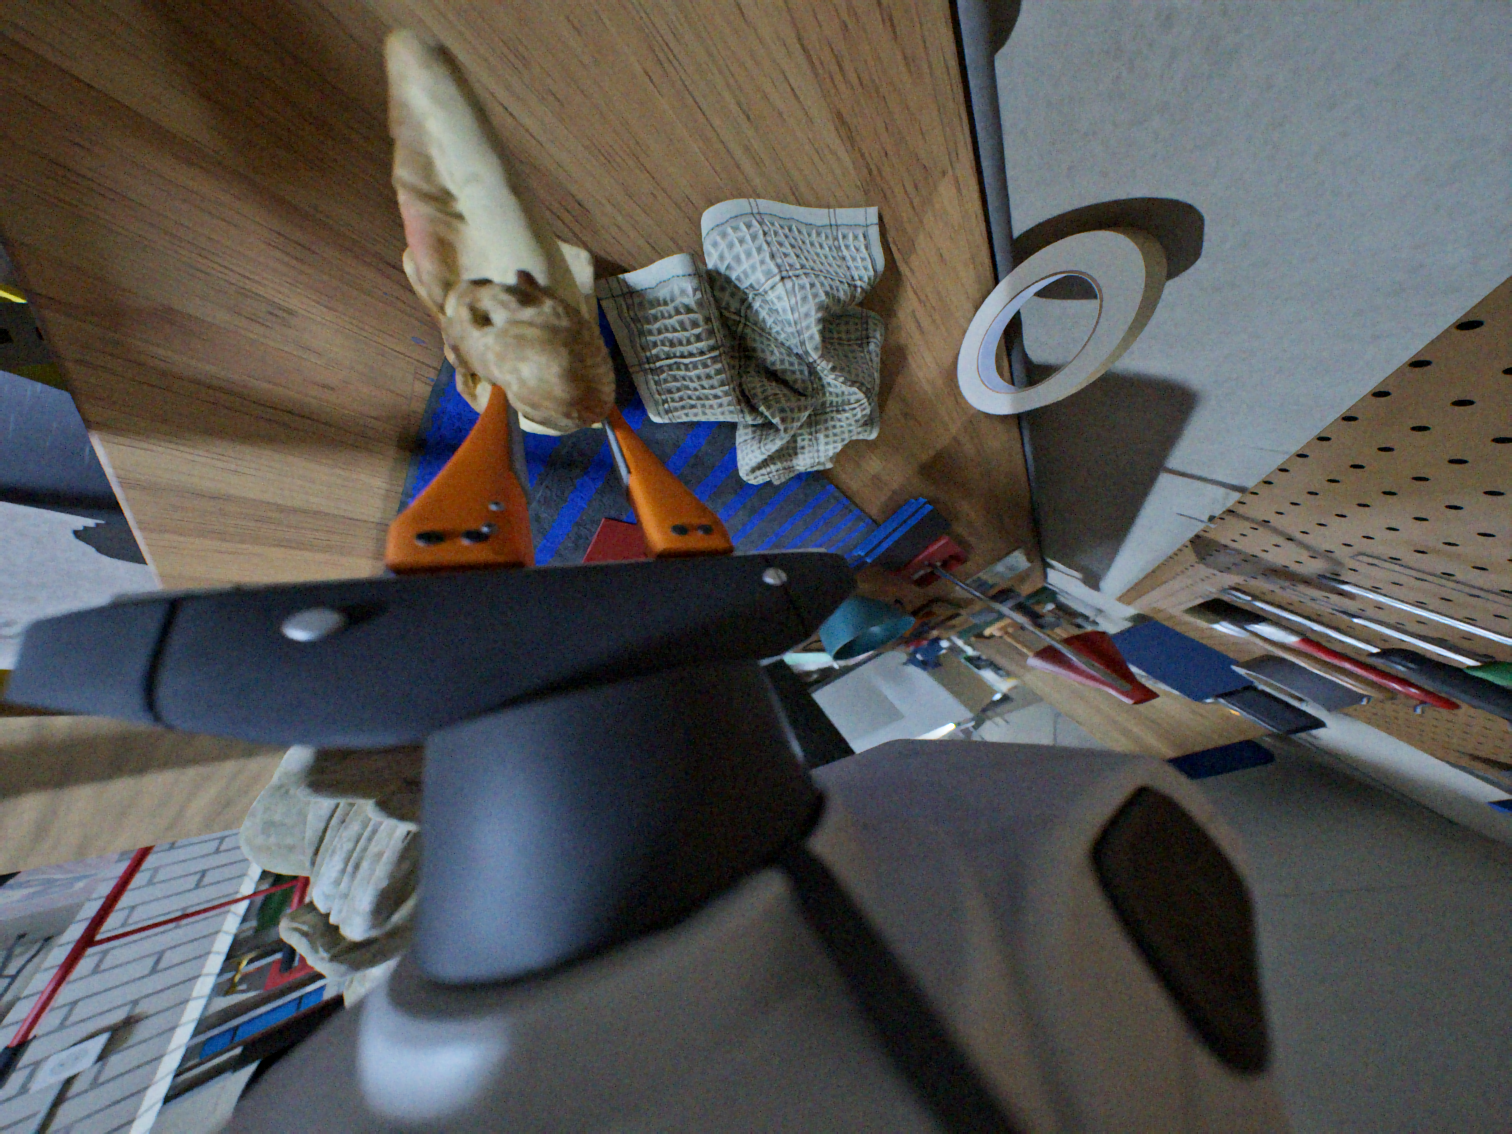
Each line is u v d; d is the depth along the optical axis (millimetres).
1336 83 114
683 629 61
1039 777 55
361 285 139
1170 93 135
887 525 442
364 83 107
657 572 67
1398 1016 724
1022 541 765
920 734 1904
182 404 148
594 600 59
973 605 1177
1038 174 183
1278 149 133
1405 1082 639
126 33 91
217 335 136
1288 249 155
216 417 154
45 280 114
